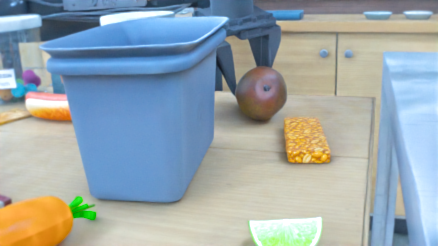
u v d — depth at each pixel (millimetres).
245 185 443
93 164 406
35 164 514
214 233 363
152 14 672
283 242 319
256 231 321
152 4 1193
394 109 566
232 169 480
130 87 372
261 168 480
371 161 482
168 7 1178
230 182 451
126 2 1170
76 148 558
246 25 614
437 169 365
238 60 1933
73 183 462
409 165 380
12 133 623
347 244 339
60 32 1246
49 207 337
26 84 793
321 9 2049
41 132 623
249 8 628
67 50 357
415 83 636
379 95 1802
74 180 469
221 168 484
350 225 364
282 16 1847
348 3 2007
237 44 1914
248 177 460
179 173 402
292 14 1835
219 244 348
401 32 1710
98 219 391
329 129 585
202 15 652
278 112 664
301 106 688
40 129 636
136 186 408
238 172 473
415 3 1924
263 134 578
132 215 396
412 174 361
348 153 507
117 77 370
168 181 400
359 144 531
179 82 378
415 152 401
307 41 1826
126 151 398
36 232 318
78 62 363
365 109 660
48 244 330
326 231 358
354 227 361
